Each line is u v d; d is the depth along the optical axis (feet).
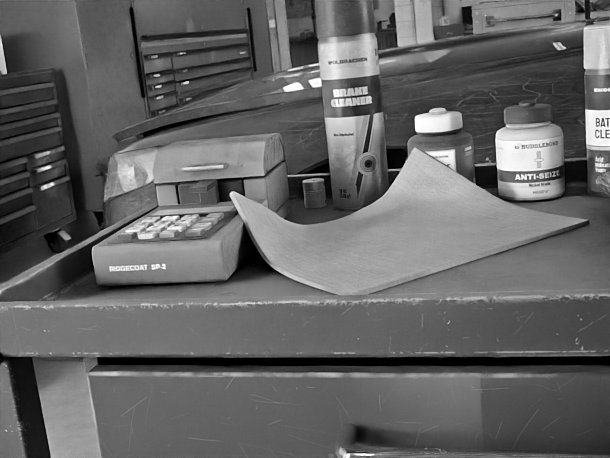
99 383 1.975
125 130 6.835
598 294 1.680
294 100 6.052
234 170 2.850
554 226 2.570
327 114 3.123
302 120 5.642
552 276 2.144
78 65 14.950
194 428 1.940
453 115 2.994
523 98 5.077
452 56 6.037
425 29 40.930
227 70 22.119
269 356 1.897
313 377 1.834
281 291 2.263
